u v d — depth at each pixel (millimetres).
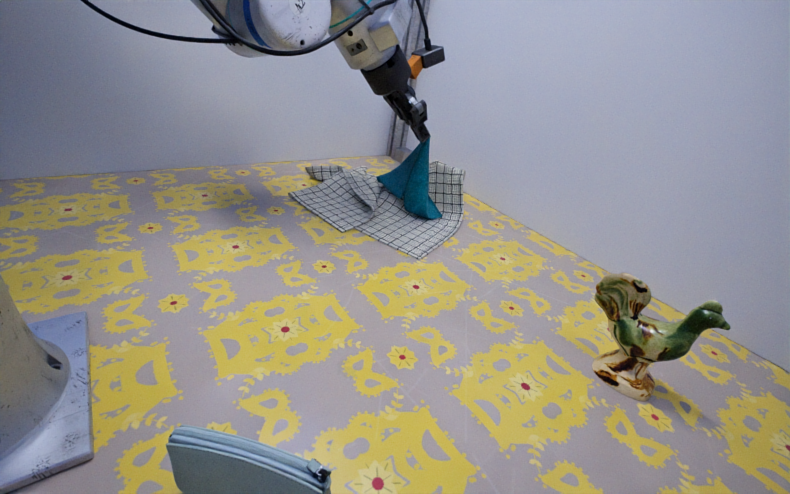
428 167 738
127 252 532
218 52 751
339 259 596
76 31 622
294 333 444
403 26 553
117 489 281
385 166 1028
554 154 733
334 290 526
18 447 287
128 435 316
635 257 648
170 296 468
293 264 566
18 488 273
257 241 606
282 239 623
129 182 720
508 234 768
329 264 580
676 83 558
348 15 522
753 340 541
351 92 958
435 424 368
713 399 452
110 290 461
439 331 485
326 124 961
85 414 316
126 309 438
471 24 834
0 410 279
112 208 628
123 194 676
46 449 288
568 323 539
